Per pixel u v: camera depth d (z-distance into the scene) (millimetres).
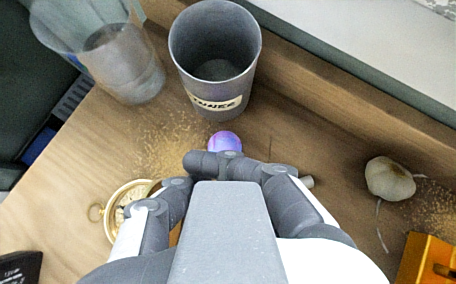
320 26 183
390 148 273
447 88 170
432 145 228
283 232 85
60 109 1007
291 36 236
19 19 800
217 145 253
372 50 176
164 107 298
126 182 279
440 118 223
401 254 265
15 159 1055
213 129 292
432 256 237
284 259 52
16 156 1056
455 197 277
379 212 274
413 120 223
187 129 292
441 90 174
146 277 52
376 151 288
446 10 97
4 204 273
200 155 146
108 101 299
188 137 290
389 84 221
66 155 285
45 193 276
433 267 236
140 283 51
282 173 116
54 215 271
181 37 217
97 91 302
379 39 165
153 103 299
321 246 60
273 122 295
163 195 137
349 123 275
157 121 294
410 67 171
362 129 271
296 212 85
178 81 305
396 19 147
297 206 87
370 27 161
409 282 239
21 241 265
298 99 291
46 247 264
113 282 56
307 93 268
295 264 52
